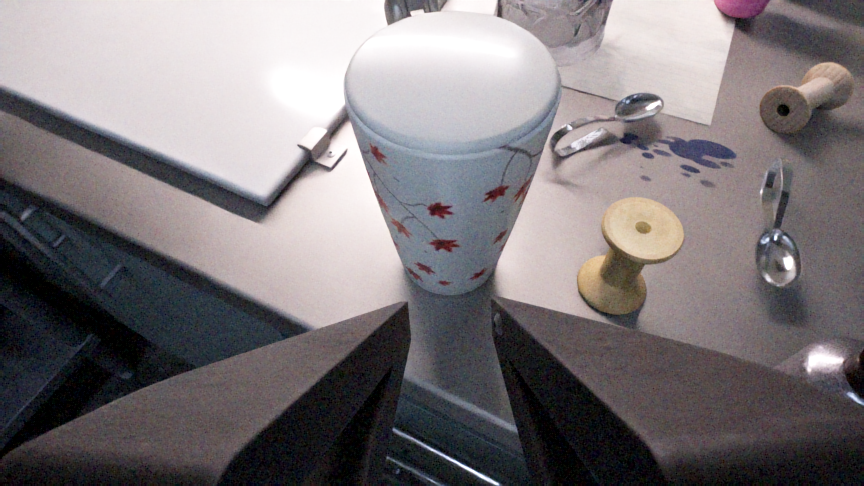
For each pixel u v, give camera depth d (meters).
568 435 0.059
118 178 0.357
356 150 0.367
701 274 0.304
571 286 0.301
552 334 0.073
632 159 0.356
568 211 0.332
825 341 0.216
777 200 0.334
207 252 0.320
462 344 0.282
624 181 0.345
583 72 0.409
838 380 0.202
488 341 0.283
